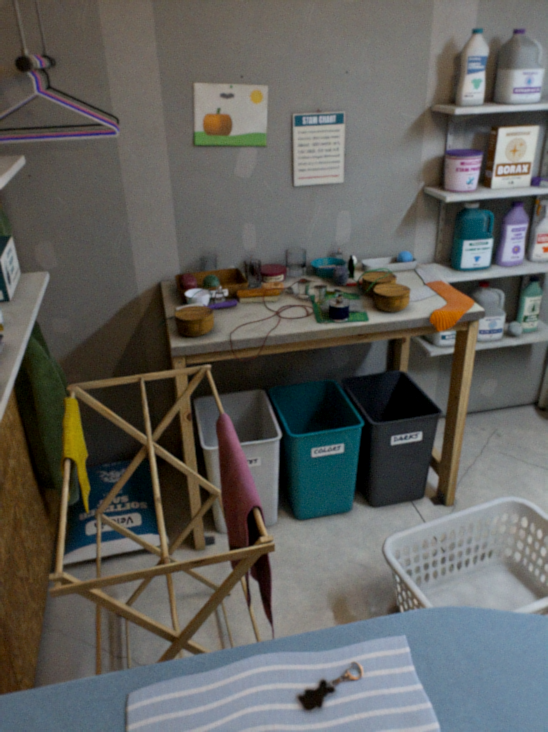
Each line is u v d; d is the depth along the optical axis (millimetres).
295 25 2199
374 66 2319
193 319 1954
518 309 2944
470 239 2548
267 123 2330
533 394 3223
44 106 2146
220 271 2448
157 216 2397
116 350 2613
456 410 2351
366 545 2374
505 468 2777
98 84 2151
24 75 2091
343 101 2353
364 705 881
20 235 2322
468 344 2209
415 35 2301
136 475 2632
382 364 2935
